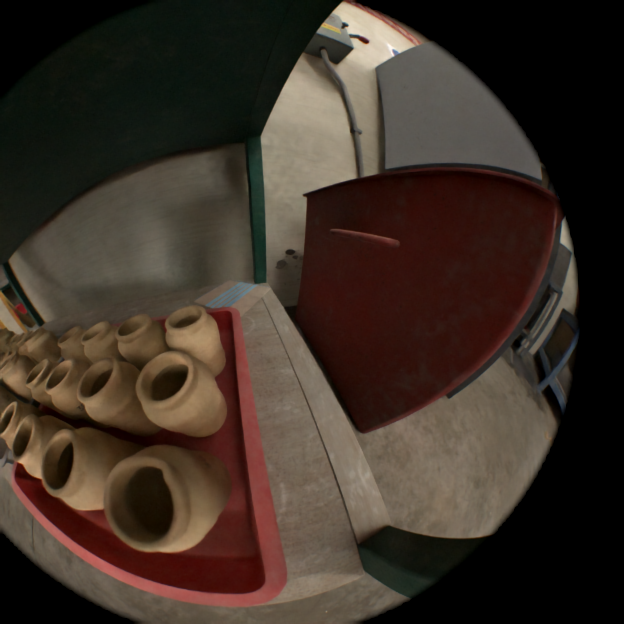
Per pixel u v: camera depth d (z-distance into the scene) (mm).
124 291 478
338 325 291
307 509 56
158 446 58
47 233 230
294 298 630
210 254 464
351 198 173
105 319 354
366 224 164
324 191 230
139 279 465
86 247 334
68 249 308
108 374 104
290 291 604
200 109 103
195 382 86
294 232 453
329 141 251
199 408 81
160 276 477
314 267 356
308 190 364
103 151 111
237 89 69
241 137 208
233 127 167
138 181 271
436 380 82
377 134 196
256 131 185
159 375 106
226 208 381
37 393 56
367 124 179
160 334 155
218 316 253
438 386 78
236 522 51
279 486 79
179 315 160
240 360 158
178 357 103
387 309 161
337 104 149
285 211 406
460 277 56
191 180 310
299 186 356
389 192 105
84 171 130
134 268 436
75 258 339
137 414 90
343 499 55
